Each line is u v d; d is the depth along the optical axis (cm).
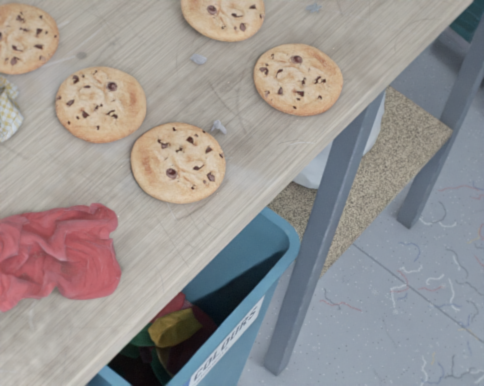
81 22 118.3
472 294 206.4
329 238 156.7
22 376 97.2
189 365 138.6
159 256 104.9
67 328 100.1
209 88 115.6
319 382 193.9
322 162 168.9
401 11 124.3
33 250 103.5
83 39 117.1
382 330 200.5
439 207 215.5
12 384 96.7
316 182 172.5
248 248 158.8
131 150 110.6
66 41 116.7
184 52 117.7
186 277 105.1
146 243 105.5
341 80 117.0
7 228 102.5
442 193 217.2
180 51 117.7
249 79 116.8
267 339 197.1
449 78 232.4
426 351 199.3
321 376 194.6
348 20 122.6
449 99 181.1
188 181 108.3
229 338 150.0
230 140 112.6
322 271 168.7
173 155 109.5
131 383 177.0
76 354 98.9
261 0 121.5
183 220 107.2
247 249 159.2
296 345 197.1
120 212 106.9
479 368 198.7
